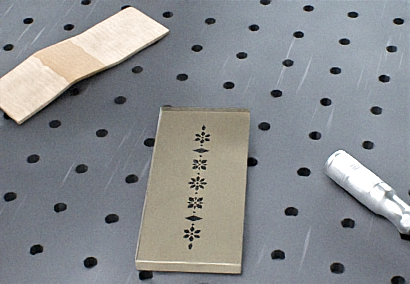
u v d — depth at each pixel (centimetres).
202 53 93.4
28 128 86.2
